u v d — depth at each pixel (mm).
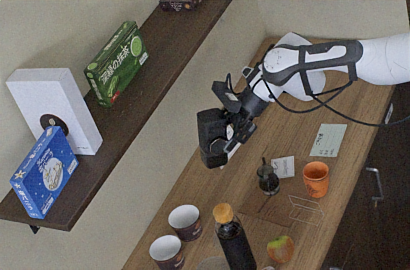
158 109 2372
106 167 1799
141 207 2334
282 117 2585
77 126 1796
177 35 2155
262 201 2309
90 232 2125
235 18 2758
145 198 2349
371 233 2511
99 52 1972
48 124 1828
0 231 1820
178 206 2398
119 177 2224
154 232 2341
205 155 2048
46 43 1908
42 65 1902
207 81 2620
